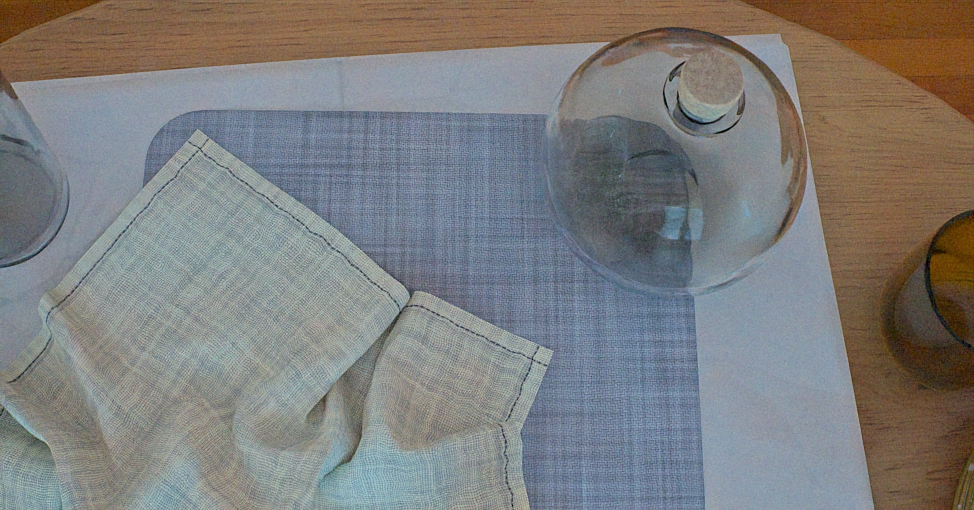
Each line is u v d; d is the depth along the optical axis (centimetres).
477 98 64.2
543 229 61.9
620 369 59.8
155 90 63.4
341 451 55.4
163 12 67.4
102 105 63.0
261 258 60.4
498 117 63.8
